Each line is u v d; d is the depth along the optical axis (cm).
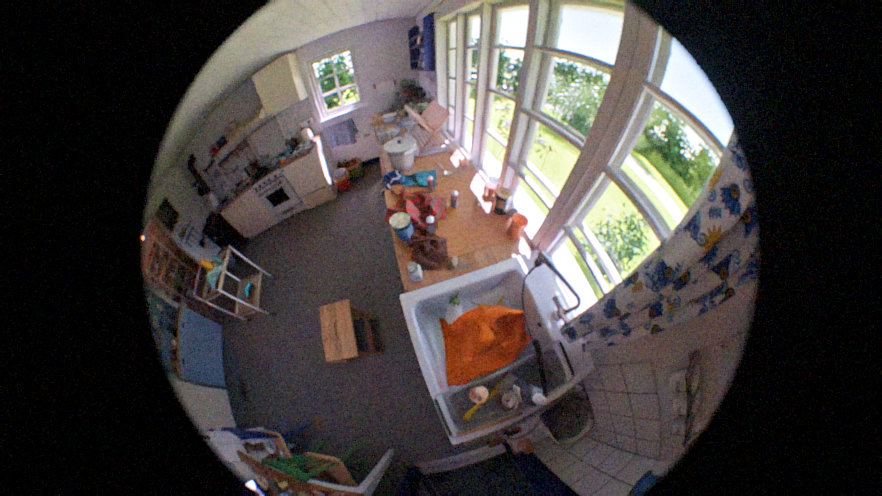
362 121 193.4
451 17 53.1
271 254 172.3
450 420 44.5
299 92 102.5
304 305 142.9
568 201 52.6
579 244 54.2
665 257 19.7
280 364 107.3
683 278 15.9
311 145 151.0
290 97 98.4
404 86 161.9
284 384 97.3
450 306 71.5
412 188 100.2
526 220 77.5
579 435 45.6
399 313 145.3
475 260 77.3
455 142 138.1
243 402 63.8
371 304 148.3
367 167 254.5
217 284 67.0
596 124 30.2
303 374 107.8
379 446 83.0
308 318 136.7
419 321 70.0
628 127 22.3
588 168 39.8
